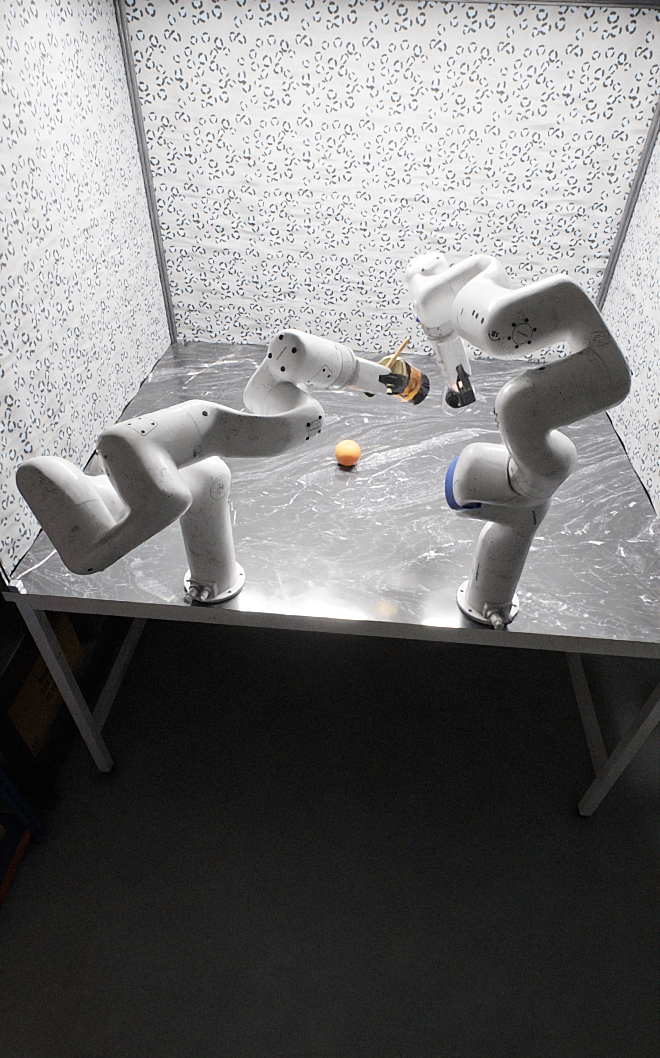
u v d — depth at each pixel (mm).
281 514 1429
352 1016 1363
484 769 1811
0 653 1442
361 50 1563
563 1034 1348
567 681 2056
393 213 1810
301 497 1480
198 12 1539
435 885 1570
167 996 1383
